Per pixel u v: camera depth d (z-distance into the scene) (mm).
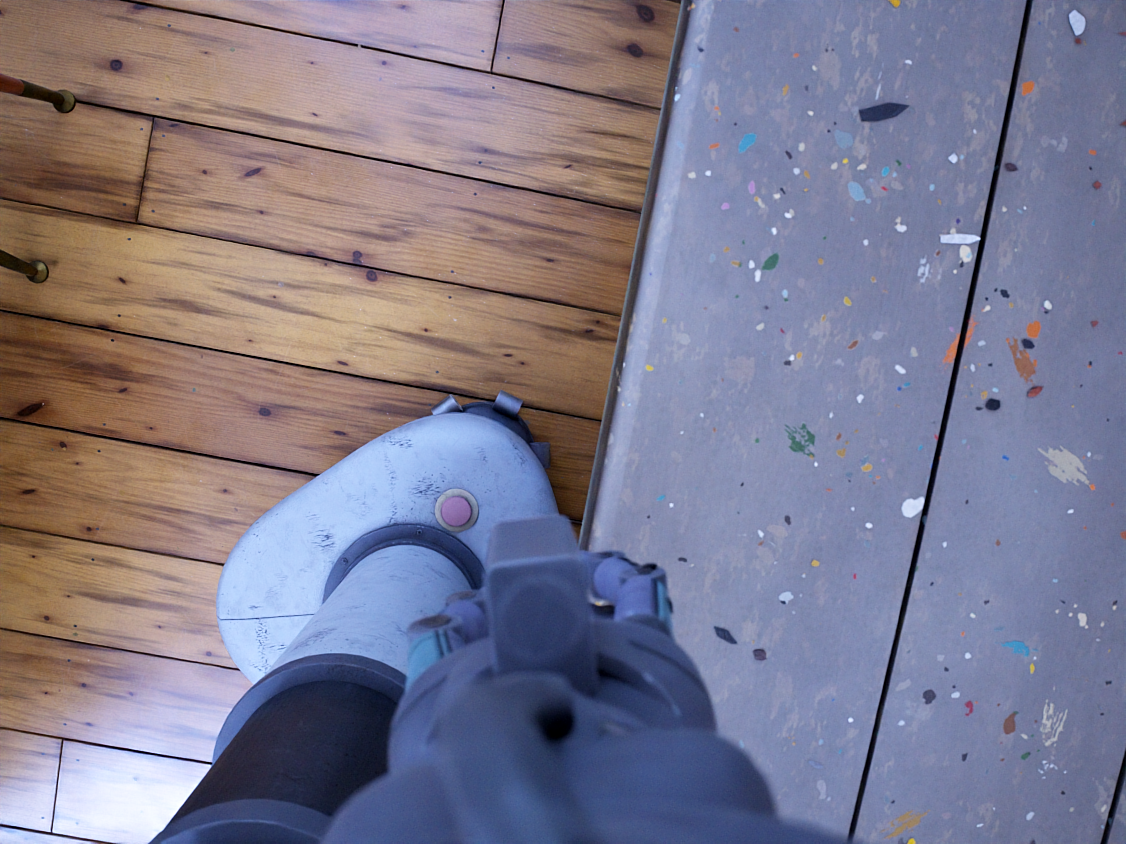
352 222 1030
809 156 301
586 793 65
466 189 1036
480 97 1029
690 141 298
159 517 1044
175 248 1019
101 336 1021
